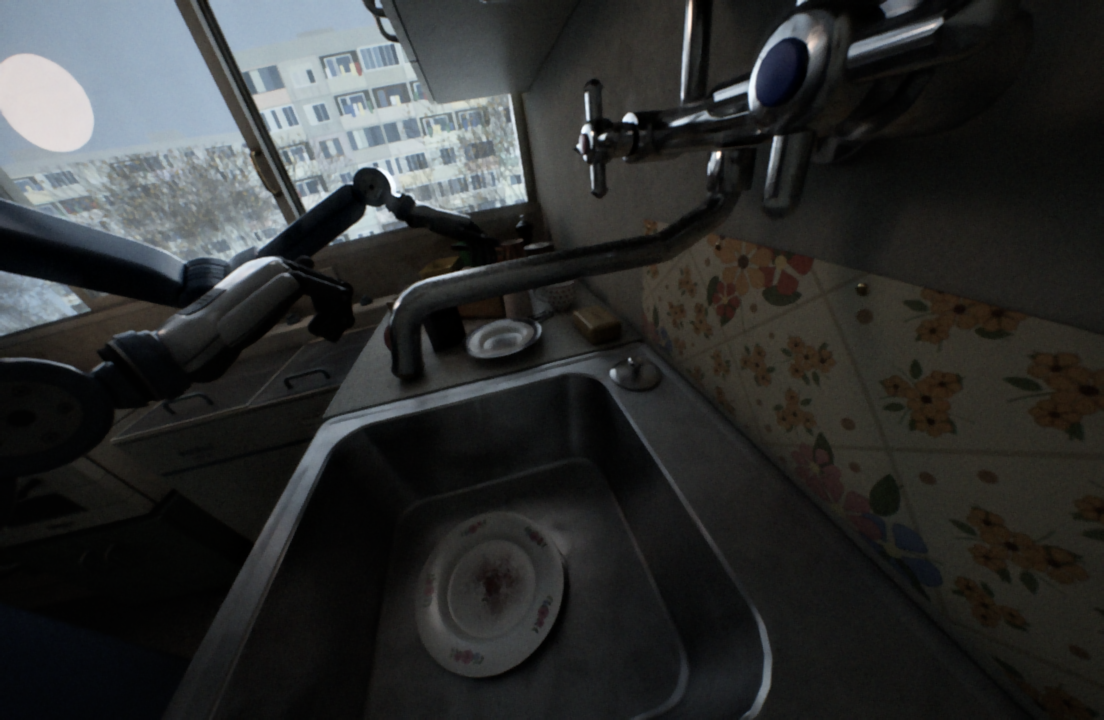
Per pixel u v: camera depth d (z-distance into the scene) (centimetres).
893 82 5.9
